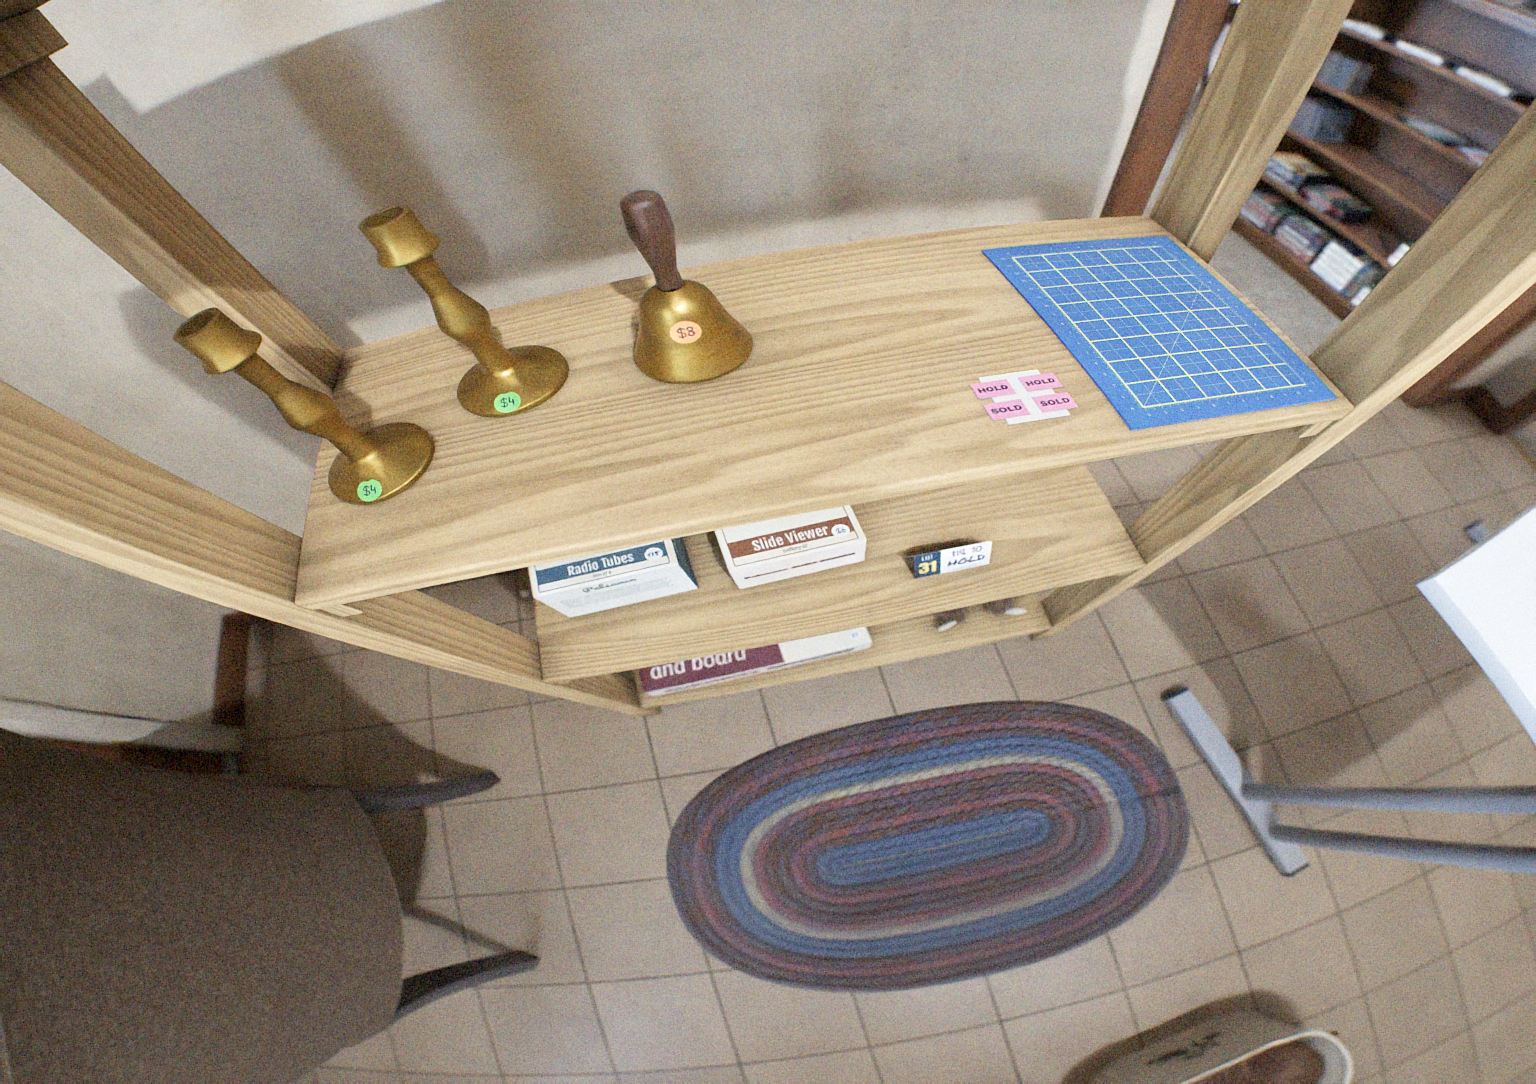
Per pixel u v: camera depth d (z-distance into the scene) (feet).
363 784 3.707
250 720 3.985
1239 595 3.864
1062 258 1.443
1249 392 1.187
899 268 1.465
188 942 1.198
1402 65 3.298
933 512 2.490
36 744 1.143
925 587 2.337
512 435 1.290
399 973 2.062
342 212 1.509
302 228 1.515
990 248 1.490
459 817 3.571
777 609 2.343
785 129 1.580
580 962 3.085
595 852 3.425
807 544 2.197
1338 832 2.475
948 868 3.212
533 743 3.791
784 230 1.994
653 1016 2.900
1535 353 3.650
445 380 1.405
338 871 2.039
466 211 1.640
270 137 1.195
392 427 1.306
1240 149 1.129
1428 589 1.481
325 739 3.882
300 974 1.557
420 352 1.473
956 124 1.628
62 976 0.777
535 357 1.346
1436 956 2.483
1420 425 4.420
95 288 1.418
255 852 1.702
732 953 3.058
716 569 2.446
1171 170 1.375
